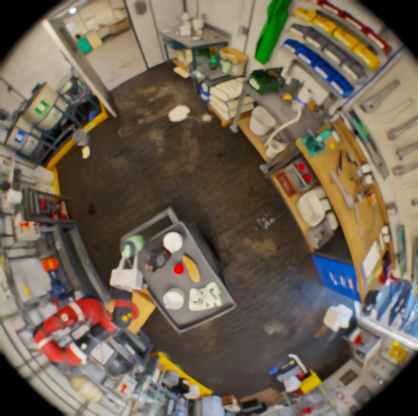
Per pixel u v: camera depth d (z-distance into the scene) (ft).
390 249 2.475
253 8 1.734
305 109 3.429
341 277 3.489
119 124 6.143
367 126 2.081
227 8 2.233
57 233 4.003
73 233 4.986
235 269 5.376
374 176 2.511
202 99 6.290
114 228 5.523
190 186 5.750
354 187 2.774
